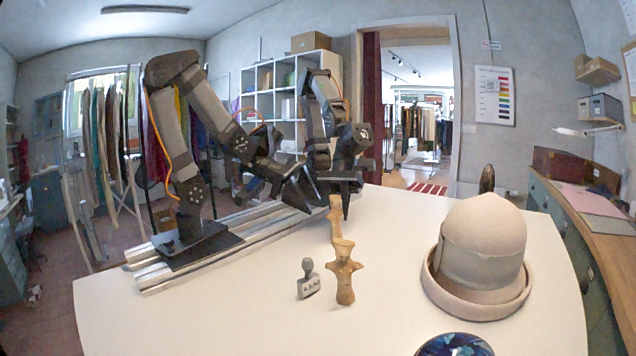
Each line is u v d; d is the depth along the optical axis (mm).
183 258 417
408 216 767
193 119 1342
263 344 289
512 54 1527
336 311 370
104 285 312
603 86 752
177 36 3444
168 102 391
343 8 2368
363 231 673
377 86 2545
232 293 399
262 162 578
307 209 573
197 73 423
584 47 918
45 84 1240
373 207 855
